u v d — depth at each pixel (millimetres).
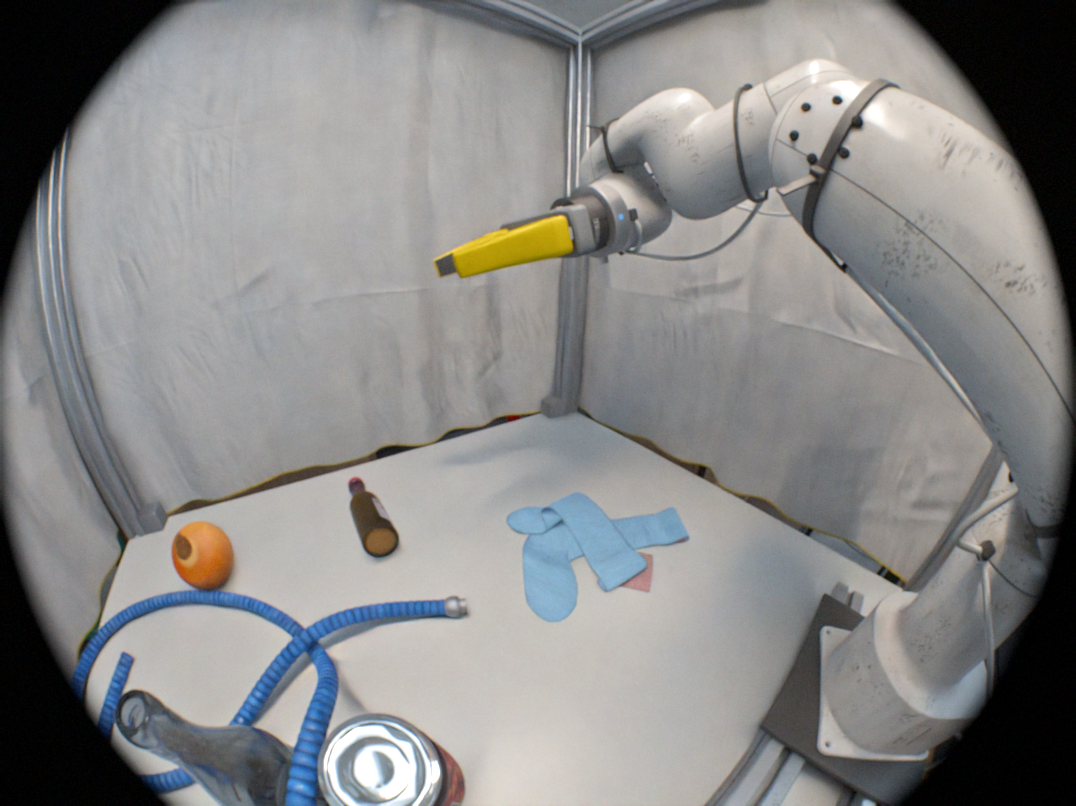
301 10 194
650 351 582
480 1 291
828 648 178
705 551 371
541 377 722
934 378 223
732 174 188
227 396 377
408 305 498
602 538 396
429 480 504
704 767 144
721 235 411
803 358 366
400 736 115
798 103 72
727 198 212
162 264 249
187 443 338
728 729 170
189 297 297
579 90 460
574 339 677
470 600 312
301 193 341
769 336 389
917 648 90
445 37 340
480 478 517
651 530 404
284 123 282
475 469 539
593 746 175
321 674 166
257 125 262
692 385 520
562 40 412
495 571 351
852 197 68
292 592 282
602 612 301
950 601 80
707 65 310
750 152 165
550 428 682
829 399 341
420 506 446
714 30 267
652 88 398
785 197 102
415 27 301
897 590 242
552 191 572
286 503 415
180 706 117
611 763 160
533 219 261
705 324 474
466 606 293
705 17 263
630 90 429
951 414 205
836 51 163
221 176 267
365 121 356
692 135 190
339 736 105
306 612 264
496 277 599
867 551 315
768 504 1563
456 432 1348
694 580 331
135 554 239
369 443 554
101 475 218
